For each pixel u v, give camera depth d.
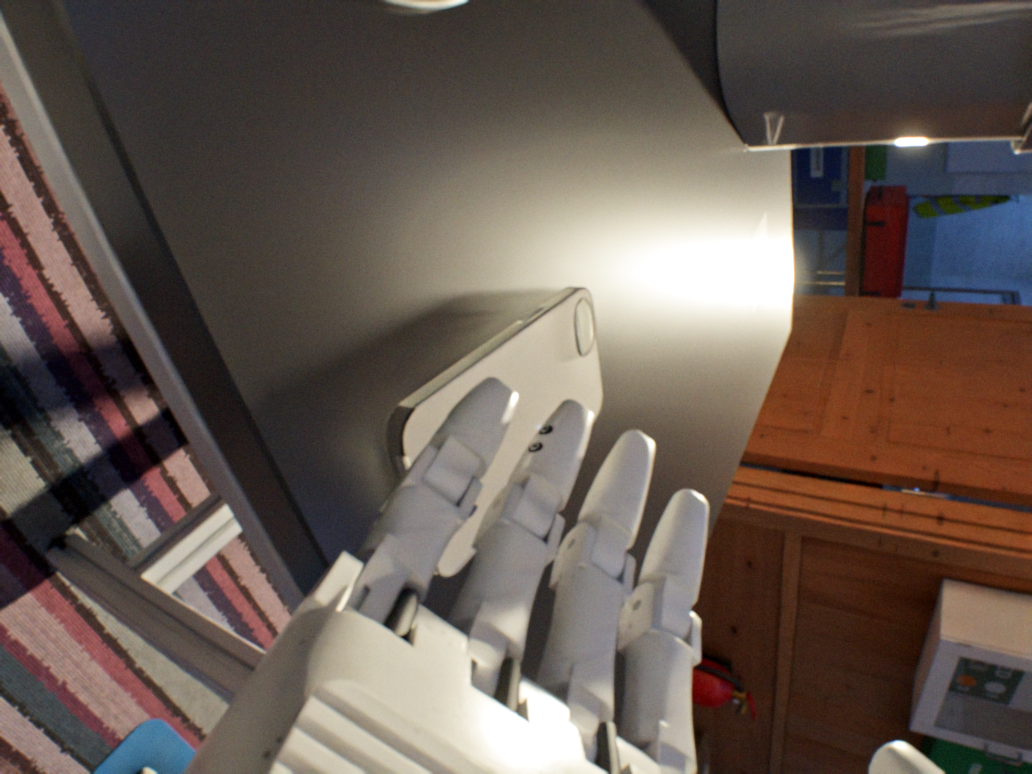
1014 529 1.285
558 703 0.095
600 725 0.097
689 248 0.470
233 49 0.146
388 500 0.116
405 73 0.198
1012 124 0.453
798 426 1.710
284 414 0.174
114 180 0.134
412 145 0.205
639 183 0.374
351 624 0.076
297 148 0.167
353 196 0.186
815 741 2.034
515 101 0.253
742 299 0.642
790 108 0.498
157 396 0.898
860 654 1.687
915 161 4.701
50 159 0.167
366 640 0.073
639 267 0.387
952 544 1.324
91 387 0.815
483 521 0.132
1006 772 1.406
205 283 0.149
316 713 0.054
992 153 4.370
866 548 1.478
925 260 6.903
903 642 1.579
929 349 1.864
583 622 0.114
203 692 1.006
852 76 0.448
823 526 1.487
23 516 0.752
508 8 0.241
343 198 0.183
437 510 0.111
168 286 0.147
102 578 0.711
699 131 0.465
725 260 0.567
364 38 0.181
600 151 0.324
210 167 0.146
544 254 0.286
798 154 4.572
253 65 0.152
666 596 0.136
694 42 0.437
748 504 1.581
